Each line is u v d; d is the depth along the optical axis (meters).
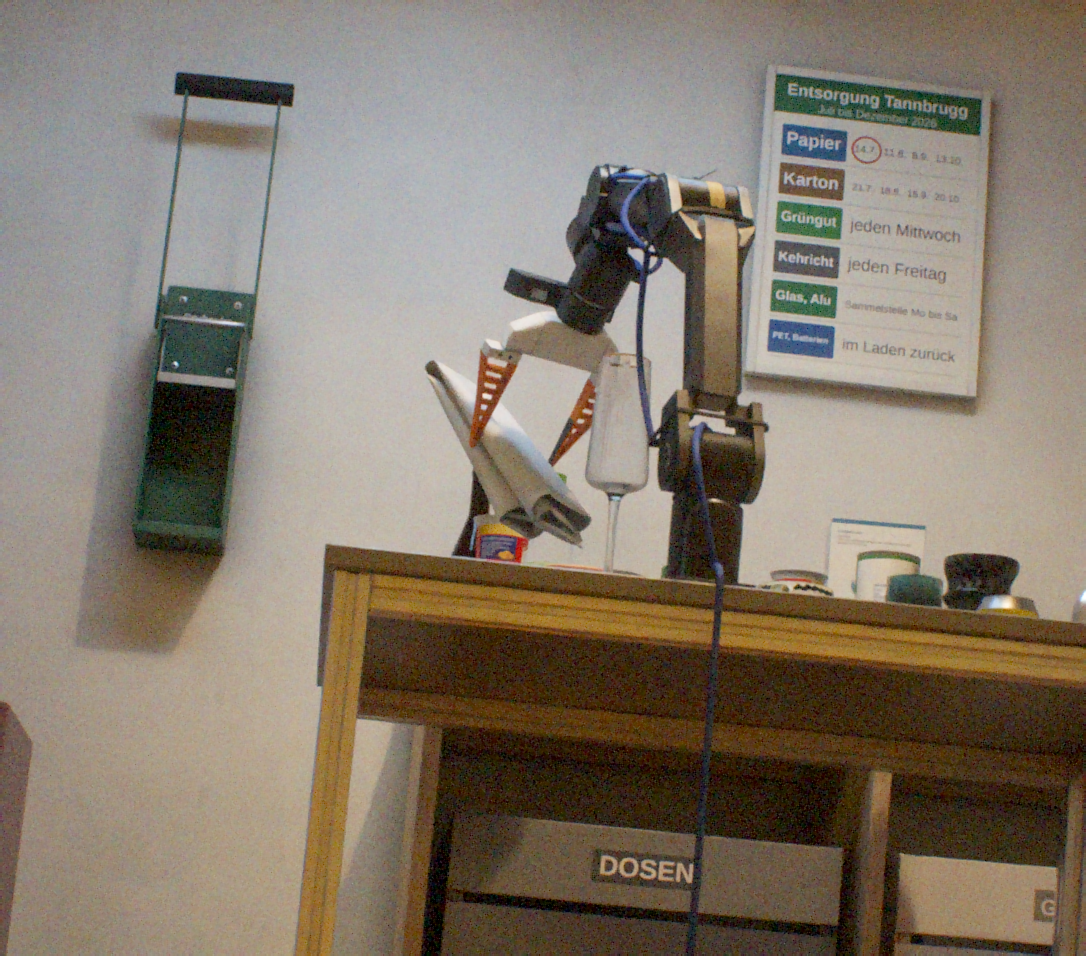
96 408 3.614
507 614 2.466
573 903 3.473
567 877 3.136
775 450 3.672
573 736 3.041
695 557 2.499
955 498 3.677
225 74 3.730
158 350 3.547
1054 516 3.682
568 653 2.750
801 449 3.675
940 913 3.159
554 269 3.704
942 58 3.816
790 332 3.691
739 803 3.564
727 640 2.476
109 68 3.719
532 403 3.661
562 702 3.027
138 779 3.511
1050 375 3.725
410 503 3.618
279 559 3.589
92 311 3.643
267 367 3.644
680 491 2.563
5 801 2.896
